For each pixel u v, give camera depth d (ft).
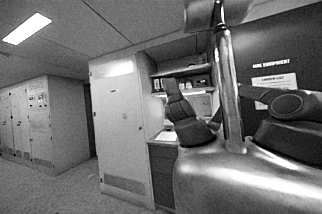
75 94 6.487
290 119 0.822
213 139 1.144
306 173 0.651
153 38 3.085
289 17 2.017
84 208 3.434
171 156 2.962
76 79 6.643
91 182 4.616
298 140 0.756
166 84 1.967
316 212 0.482
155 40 3.076
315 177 0.622
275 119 0.947
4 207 3.673
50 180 4.936
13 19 2.148
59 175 5.269
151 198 3.221
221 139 1.152
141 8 2.098
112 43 3.191
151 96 3.929
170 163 2.977
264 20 2.154
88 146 6.849
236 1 0.958
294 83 2.003
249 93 1.430
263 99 1.166
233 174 0.706
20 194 4.211
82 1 1.884
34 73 5.220
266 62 2.151
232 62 0.932
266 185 0.609
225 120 0.971
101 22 2.376
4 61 3.831
